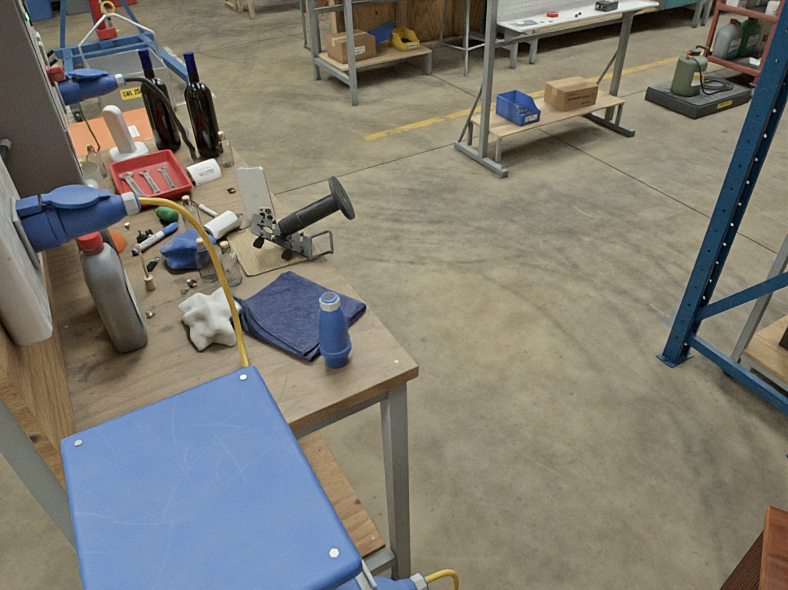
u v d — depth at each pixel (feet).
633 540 5.425
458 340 7.622
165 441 1.953
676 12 20.240
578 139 12.250
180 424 2.008
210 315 3.588
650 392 6.824
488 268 8.818
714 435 6.313
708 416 6.517
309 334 3.599
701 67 12.700
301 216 4.170
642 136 12.289
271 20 20.859
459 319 7.941
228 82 15.768
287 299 3.872
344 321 3.267
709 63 15.889
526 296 8.275
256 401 2.080
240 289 4.061
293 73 16.147
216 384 2.149
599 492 5.833
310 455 5.525
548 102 11.981
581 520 5.605
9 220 2.406
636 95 14.125
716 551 5.302
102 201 2.685
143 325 3.618
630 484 5.889
